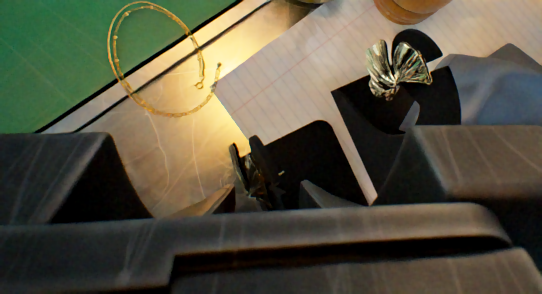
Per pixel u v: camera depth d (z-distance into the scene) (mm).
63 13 215
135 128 206
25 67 203
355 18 247
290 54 233
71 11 216
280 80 227
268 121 219
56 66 206
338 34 242
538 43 266
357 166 221
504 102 225
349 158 221
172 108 212
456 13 262
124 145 203
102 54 212
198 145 209
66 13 215
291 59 232
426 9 218
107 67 211
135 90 211
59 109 201
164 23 223
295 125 221
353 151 223
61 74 206
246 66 226
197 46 221
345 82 234
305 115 224
